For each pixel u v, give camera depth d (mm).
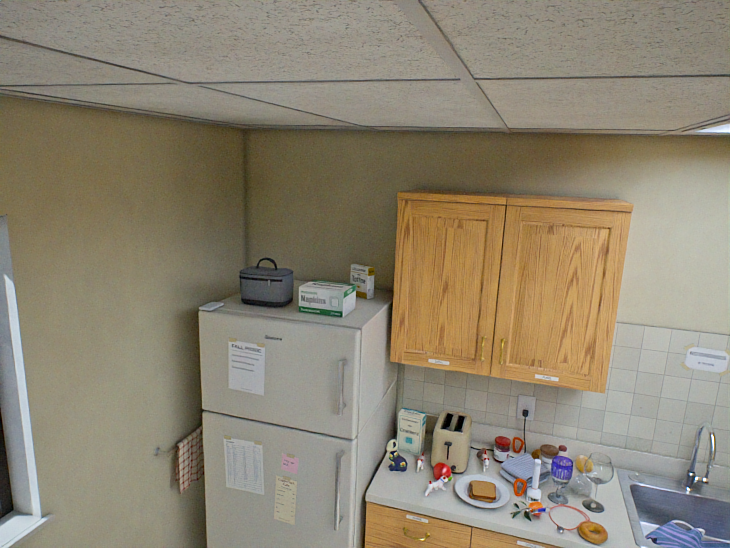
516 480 2220
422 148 2480
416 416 2490
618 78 879
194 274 2459
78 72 1043
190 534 2649
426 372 2694
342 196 2654
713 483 2356
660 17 541
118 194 1959
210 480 2352
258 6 550
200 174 2425
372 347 2200
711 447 2099
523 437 2590
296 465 2187
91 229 1855
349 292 2198
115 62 917
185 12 583
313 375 2074
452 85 1042
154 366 2253
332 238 2717
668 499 2323
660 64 773
